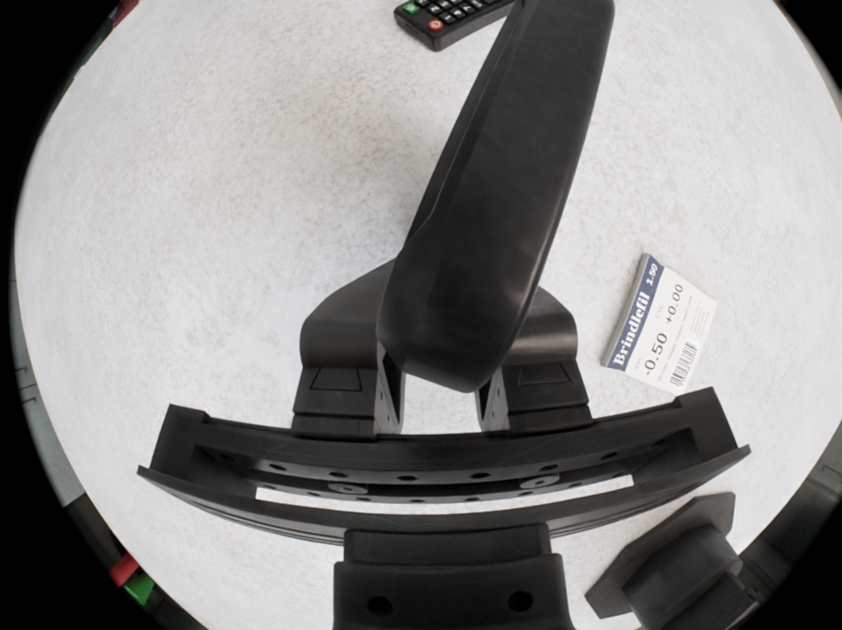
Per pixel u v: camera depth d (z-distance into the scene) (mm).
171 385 188
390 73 180
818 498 331
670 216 193
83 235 173
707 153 191
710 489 215
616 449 60
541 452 60
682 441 62
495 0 156
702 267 197
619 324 193
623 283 195
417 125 183
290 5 169
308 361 73
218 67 171
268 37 172
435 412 196
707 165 191
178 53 165
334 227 186
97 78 153
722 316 200
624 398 201
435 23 157
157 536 199
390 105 182
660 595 158
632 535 213
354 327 74
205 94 173
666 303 188
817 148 196
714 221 195
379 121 182
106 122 164
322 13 172
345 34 175
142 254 180
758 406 211
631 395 201
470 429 197
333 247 187
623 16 180
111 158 169
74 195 167
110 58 152
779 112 190
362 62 178
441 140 184
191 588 207
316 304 189
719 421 60
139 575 321
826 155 197
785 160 194
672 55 183
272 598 208
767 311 203
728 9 178
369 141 183
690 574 154
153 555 202
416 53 179
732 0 176
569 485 79
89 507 462
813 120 193
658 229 193
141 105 167
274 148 180
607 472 77
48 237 166
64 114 150
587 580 216
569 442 62
